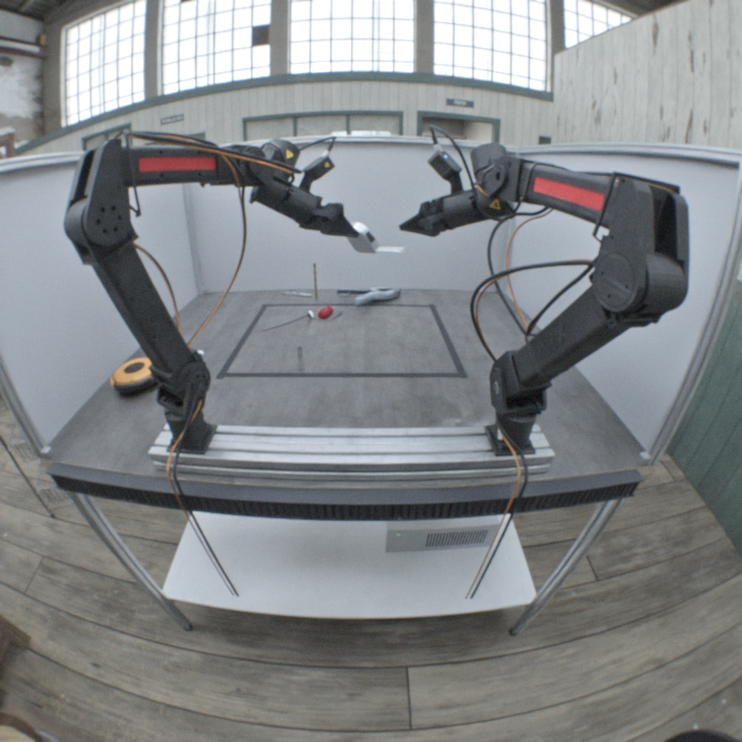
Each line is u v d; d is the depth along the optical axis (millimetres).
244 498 507
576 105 2311
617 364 672
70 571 1076
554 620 1018
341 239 1243
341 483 537
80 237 305
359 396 738
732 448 1208
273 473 533
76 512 1346
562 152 807
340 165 1110
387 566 1050
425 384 777
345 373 814
